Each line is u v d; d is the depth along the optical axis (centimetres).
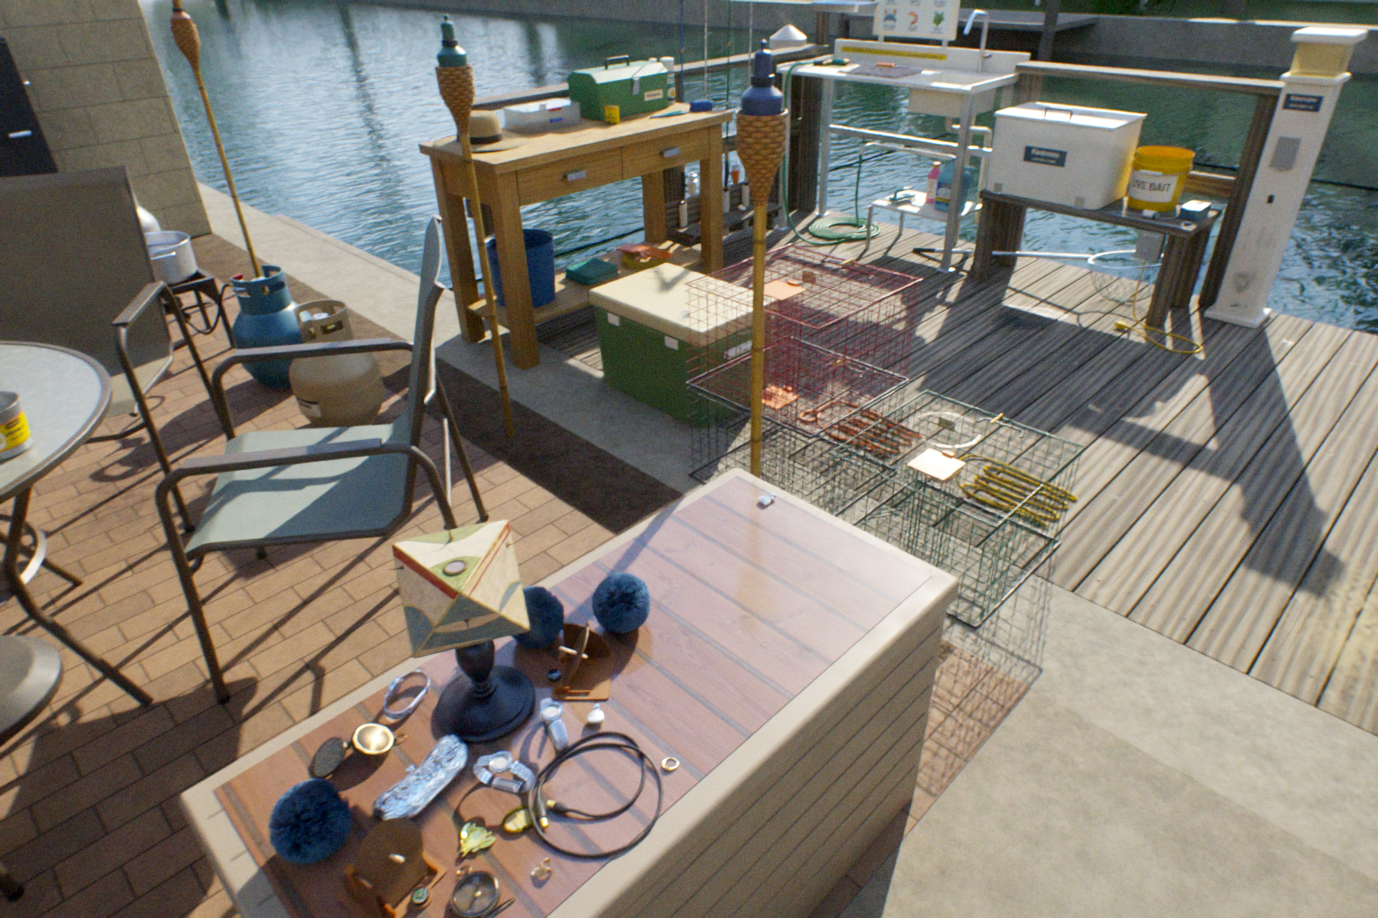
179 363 374.7
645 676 133.2
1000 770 185.4
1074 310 401.7
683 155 381.4
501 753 115.5
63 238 273.0
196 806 115.4
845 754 141.8
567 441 309.4
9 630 231.1
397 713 125.9
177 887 167.2
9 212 267.5
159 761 193.0
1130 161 391.3
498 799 115.0
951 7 443.1
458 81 246.6
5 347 214.2
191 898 165.2
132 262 278.6
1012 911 159.0
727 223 464.6
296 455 180.1
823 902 161.4
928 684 160.8
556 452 303.0
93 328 281.1
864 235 499.4
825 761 137.4
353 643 223.6
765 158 175.5
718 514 169.4
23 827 179.4
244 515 201.4
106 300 280.0
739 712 126.6
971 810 177.2
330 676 213.8
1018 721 196.6
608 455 300.5
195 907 163.6
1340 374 339.8
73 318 279.0
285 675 214.5
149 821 179.9
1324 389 329.5
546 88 388.6
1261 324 383.1
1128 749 189.3
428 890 103.9
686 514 169.7
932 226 702.0
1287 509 263.8
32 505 282.5
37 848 175.2
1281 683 204.4
